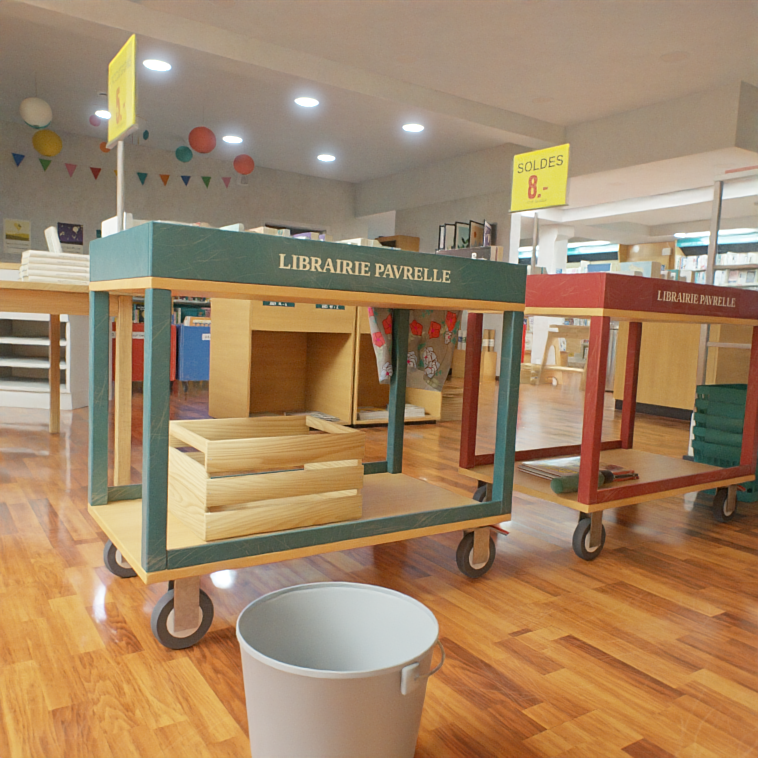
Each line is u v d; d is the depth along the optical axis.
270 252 1.359
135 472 2.860
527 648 1.459
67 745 1.073
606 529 2.353
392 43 5.414
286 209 10.426
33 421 3.986
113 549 1.713
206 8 4.953
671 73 5.793
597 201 9.697
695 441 2.954
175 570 1.318
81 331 4.571
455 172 9.002
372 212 10.664
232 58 5.357
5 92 7.178
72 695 1.210
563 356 11.988
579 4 4.633
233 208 9.965
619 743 1.142
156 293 1.245
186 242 1.265
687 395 5.383
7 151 8.338
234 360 3.952
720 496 2.482
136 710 1.173
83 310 2.297
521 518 2.438
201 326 5.702
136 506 1.722
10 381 4.759
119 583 1.705
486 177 8.512
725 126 5.997
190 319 5.649
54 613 1.526
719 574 1.967
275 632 1.043
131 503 1.746
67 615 1.518
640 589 1.823
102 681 1.258
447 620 1.577
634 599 1.753
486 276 1.680
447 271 1.611
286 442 1.557
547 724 1.186
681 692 1.313
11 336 4.856
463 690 1.281
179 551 1.319
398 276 1.535
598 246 13.265
